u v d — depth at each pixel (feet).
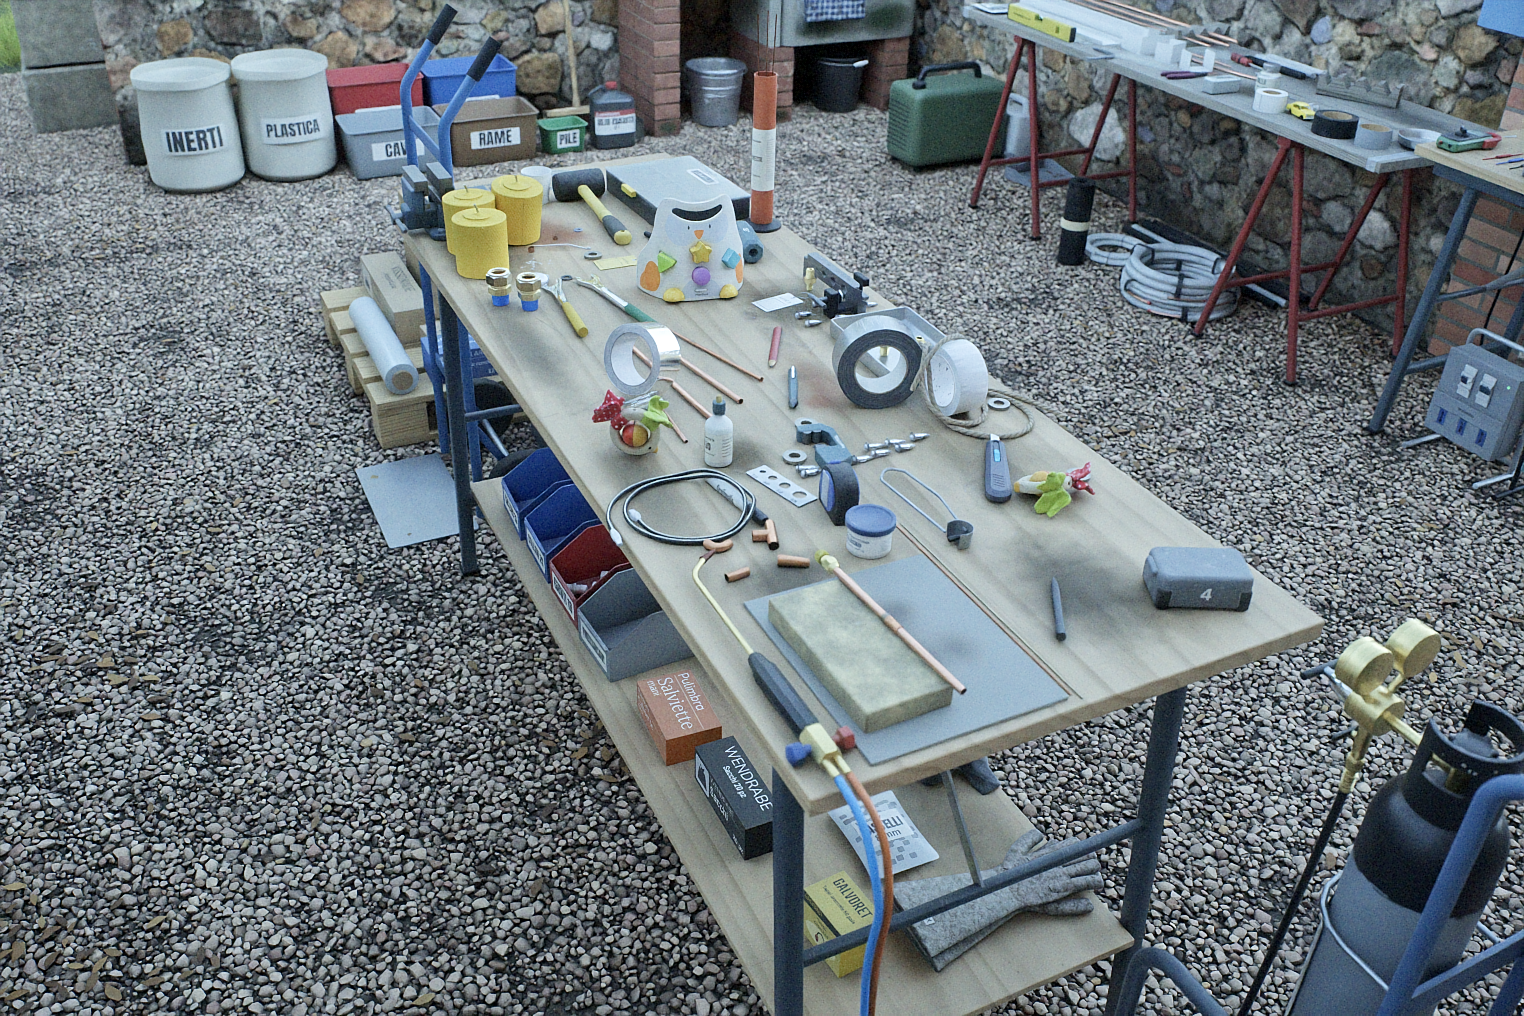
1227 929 7.343
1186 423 12.370
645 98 19.407
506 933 7.164
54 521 10.431
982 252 15.882
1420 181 13.445
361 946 7.068
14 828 7.685
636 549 5.399
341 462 11.360
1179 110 16.366
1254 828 7.960
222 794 8.022
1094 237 16.090
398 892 7.361
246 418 11.958
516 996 6.839
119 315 13.792
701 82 19.592
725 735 7.445
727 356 6.937
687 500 5.727
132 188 17.123
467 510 9.610
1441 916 3.971
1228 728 8.775
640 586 8.191
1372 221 14.081
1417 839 4.276
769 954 6.173
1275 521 10.914
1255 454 11.835
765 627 4.955
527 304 7.328
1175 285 14.198
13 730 8.425
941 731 4.490
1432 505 11.236
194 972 6.887
